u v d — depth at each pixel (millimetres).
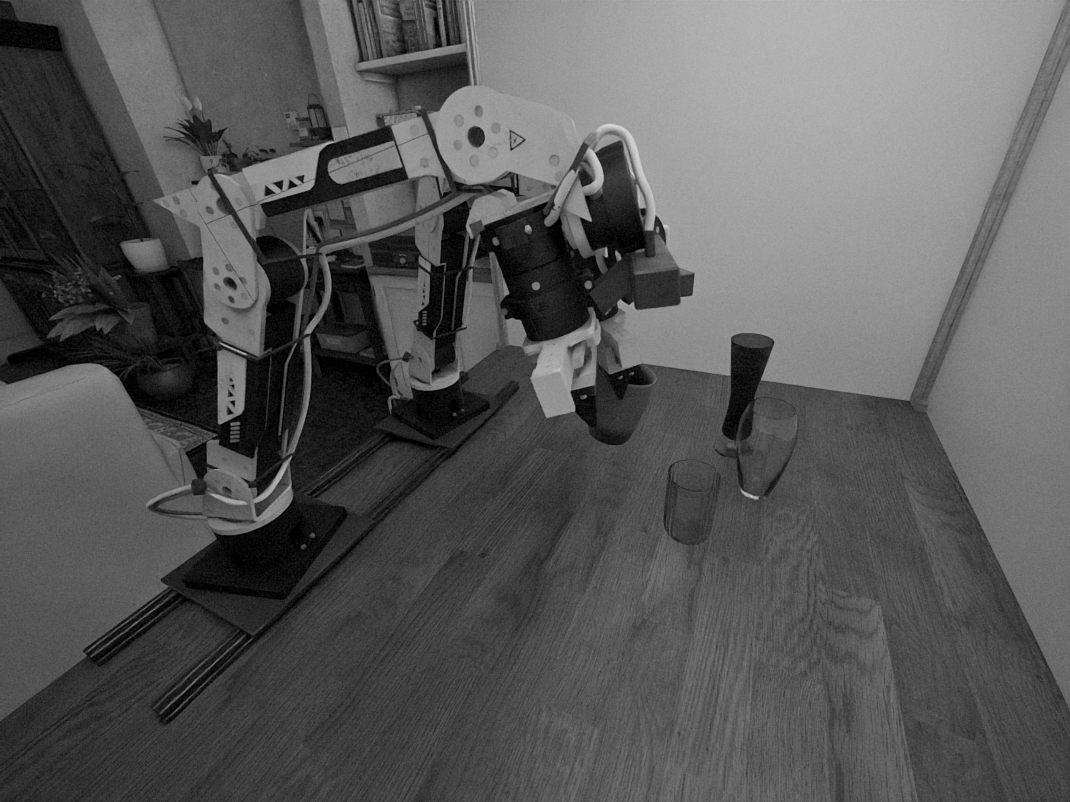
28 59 2435
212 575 550
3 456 942
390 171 307
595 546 607
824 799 365
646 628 501
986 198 701
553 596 543
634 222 302
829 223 803
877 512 631
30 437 974
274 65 2405
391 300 2228
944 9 632
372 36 1867
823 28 693
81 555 1082
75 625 1095
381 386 2802
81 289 2561
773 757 391
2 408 940
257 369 415
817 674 449
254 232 349
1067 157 557
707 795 371
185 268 2832
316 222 2679
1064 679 421
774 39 722
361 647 501
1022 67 625
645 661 470
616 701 438
